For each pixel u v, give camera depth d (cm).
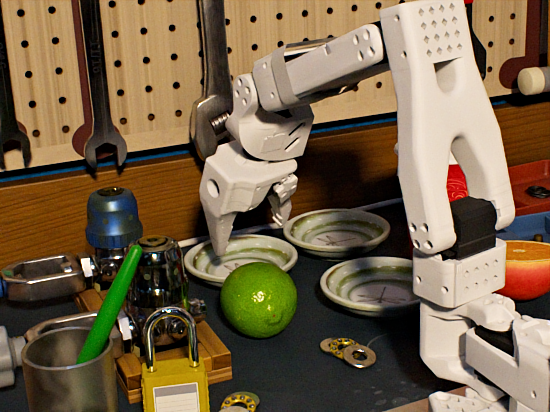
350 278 80.9
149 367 60.7
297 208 96.6
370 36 57.5
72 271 77.6
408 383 67.3
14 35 81.2
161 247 67.5
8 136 79.9
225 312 73.0
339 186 97.7
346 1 91.9
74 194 87.4
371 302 77.4
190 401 61.2
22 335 76.5
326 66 61.4
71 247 88.7
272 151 73.2
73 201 87.5
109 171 88.1
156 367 61.4
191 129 85.7
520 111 103.6
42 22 81.7
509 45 100.3
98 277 79.3
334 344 71.4
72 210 87.8
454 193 79.1
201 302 71.1
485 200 58.8
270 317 71.4
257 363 70.8
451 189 78.8
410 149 55.6
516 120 103.7
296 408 64.9
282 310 71.9
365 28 57.9
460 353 60.7
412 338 73.4
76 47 83.4
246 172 73.4
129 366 66.8
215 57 84.1
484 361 57.0
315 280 83.9
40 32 81.9
